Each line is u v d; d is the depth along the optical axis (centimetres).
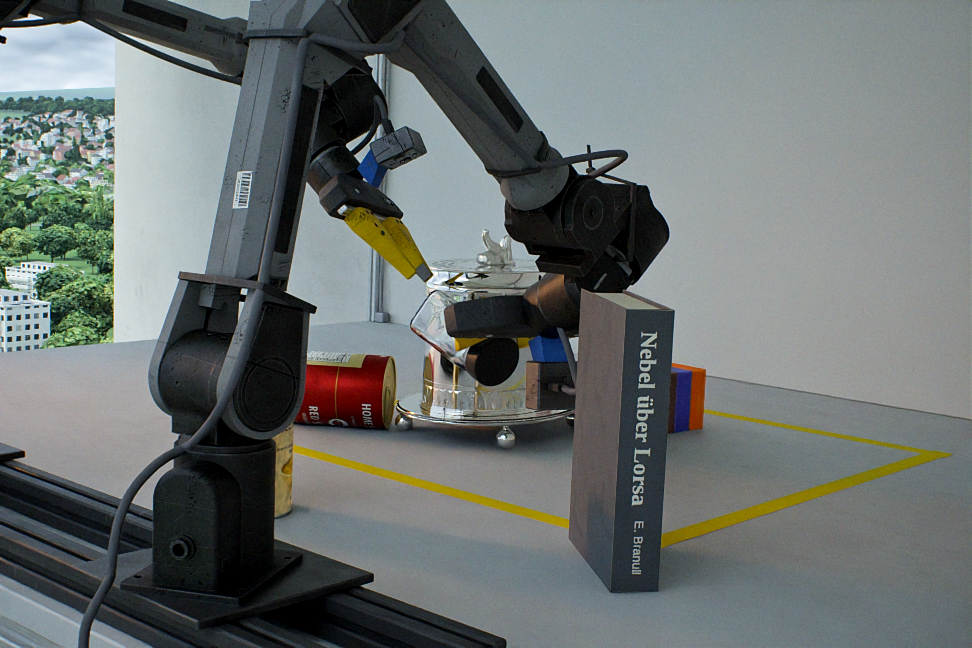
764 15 186.4
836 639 89.6
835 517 120.6
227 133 279.2
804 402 178.2
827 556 108.5
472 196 225.8
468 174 226.0
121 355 193.0
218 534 81.1
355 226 126.3
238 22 127.6
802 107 183.5
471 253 226.8
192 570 81.6
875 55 175.8
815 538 113.6
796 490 130.0
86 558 91.0
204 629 79.1
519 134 100.5
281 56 83.9
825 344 183.5
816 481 134.0
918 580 103.2
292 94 81.7
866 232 178.4
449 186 229.2
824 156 181.7
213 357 82.8
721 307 194.3
